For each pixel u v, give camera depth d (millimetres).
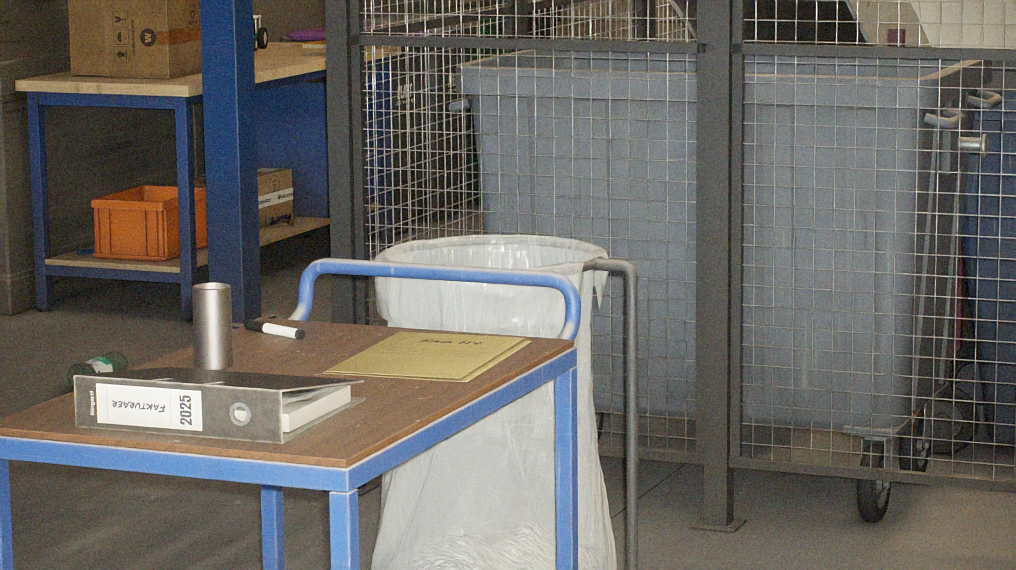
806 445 7078
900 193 6027
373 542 6148
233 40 8714
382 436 3429
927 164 6092
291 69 9505
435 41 6322
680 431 7260
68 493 6642
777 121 6085
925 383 6390
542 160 6359
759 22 6854
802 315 6189
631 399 4462
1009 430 6928
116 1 9035
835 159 5990
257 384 3465
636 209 6292
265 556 4341
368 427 3482
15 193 9104
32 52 9153
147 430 3462
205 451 3383
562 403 4075
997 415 6930
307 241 10763
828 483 6661
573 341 4073
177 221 9166
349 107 6435
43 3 9202
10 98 9038
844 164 6057
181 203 8906
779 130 6088
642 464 6883
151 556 6049
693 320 6304
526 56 6244
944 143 6210
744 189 6170
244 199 8841
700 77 6070
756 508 6422
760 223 6175
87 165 9548
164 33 8992
